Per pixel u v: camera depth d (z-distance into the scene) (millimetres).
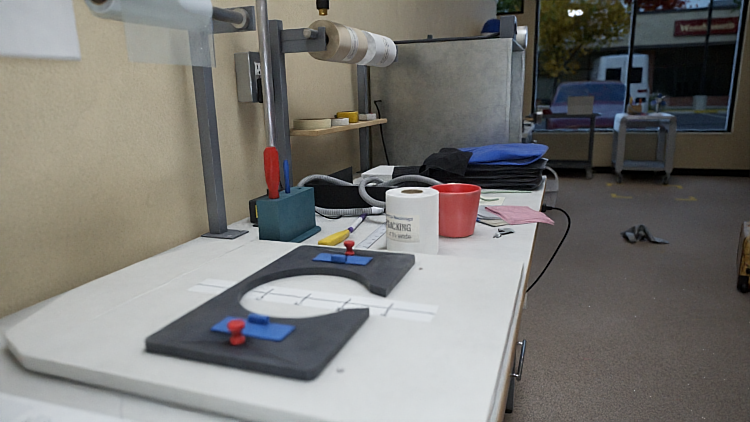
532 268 3432
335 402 453
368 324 604
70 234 819
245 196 1271
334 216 1233
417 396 459
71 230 820
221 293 677
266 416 453
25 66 736
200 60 1002
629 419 1852
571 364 2230
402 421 424
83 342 578
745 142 6459
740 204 5078
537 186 1478
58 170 793
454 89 1855
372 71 1945
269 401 457
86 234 847
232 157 1212
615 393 2011
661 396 1983
